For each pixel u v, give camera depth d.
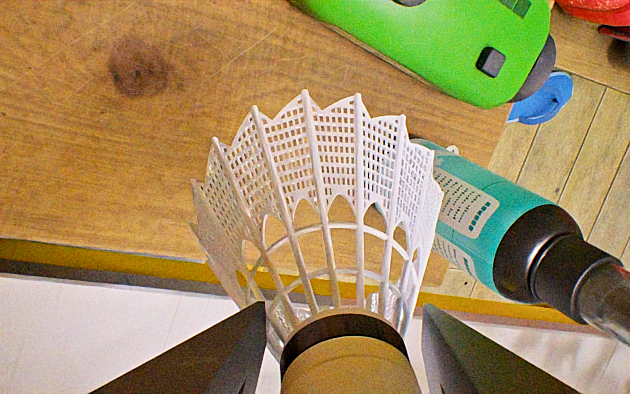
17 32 0.252
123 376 0.116
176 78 0.284
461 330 0.136
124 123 0.281
